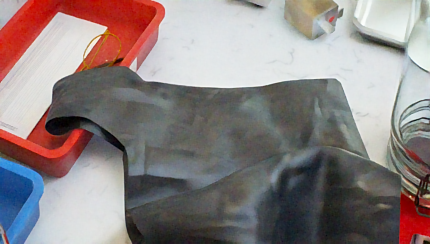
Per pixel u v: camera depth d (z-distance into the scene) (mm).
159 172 625
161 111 675
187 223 530
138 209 554
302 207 574
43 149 612
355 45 784
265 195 539
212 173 638
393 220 540
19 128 677
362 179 558
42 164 631
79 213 616
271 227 537
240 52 770
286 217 561
